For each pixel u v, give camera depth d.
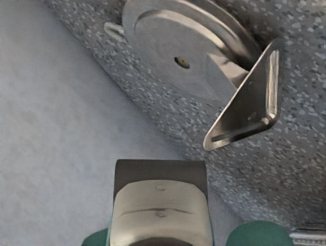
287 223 0.378
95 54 0.331
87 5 0.289
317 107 0.249
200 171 0.139
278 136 0.289
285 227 0.386
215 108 0.303
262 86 0.232
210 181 0.394
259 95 0.234
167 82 0.290
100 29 0.302
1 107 0.310
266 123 0.250
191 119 0.330
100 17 0.292
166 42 0.249
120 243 0.114
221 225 0.423
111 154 0.358
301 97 0.249
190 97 0.309
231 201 0.403
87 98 0.345
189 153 0.374
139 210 0.121
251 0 0.215
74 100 0.339
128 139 0.366
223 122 0.225
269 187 0.347
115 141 0.359
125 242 0.114
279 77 0.235
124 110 0.363
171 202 0.124
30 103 0.321
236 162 0.344
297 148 0.288
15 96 0.315
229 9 0.227
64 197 0.338
